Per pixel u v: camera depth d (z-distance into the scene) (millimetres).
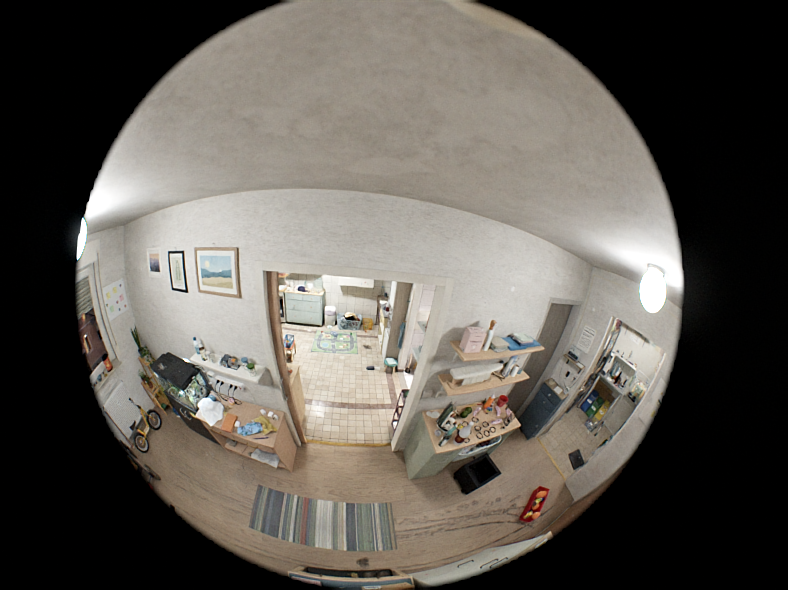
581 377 1161
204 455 811
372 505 942
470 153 301
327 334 4040
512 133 177
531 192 380
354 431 1885
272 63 71
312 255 963
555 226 597
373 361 3361
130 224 571
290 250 941
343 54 83
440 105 171
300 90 143
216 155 284
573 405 1600
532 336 1330
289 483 1012
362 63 101
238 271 932
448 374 1299
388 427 2000
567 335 1477
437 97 154
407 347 2990
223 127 176
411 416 1423
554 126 104
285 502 768
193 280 903
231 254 895
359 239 963
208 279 915
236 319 1022
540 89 58
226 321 1019
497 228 1008
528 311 1233
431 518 754
